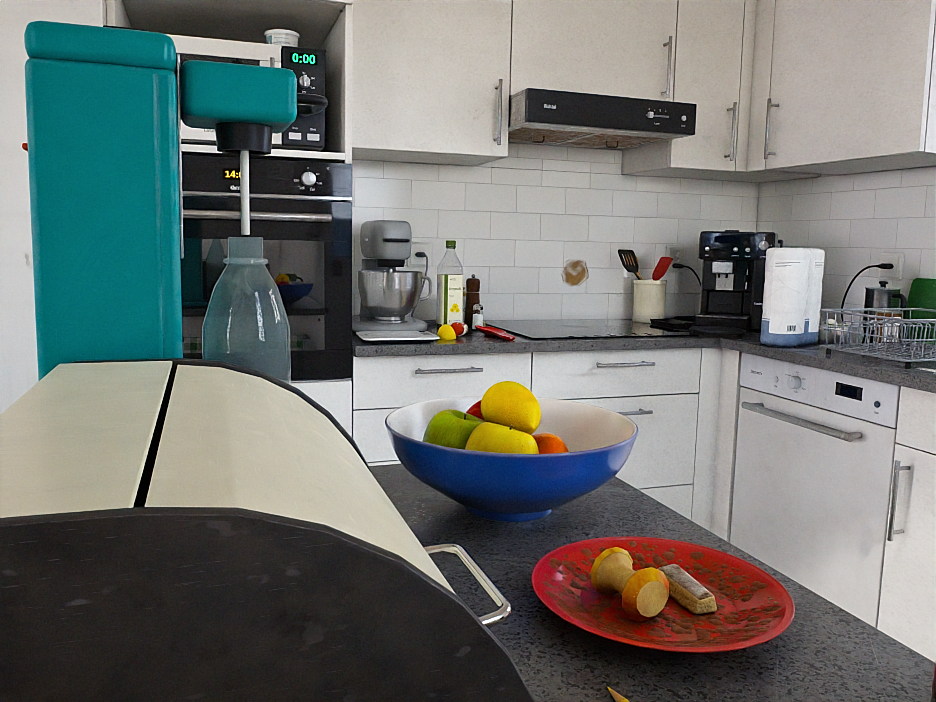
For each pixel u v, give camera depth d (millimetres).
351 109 2052
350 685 307
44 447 357
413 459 742
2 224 1775
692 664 523
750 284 2730
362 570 303
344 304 2089
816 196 2860
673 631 555
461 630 320
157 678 282
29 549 262
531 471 696
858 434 1974
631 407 2425
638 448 2453
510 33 2393
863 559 1981
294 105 702
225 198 1956
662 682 500
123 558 273
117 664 277
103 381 523
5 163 1761
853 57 2268
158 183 648
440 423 800
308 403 659
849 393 2010
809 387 2146
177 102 678
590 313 2978
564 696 483
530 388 2314
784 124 2549
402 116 2317
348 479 432
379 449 2175
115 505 283
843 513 2042
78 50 614
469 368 2189
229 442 399
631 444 761
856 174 2679
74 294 634
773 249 2237
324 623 300
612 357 2381
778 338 2241
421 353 2137
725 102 2674
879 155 2189
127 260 645
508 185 2804
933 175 2392
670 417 2478
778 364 2263
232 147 707
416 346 2130
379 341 2125
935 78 2050
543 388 2317
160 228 652
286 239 2018
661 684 498
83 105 619
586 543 682
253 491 330
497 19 2374
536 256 2875
